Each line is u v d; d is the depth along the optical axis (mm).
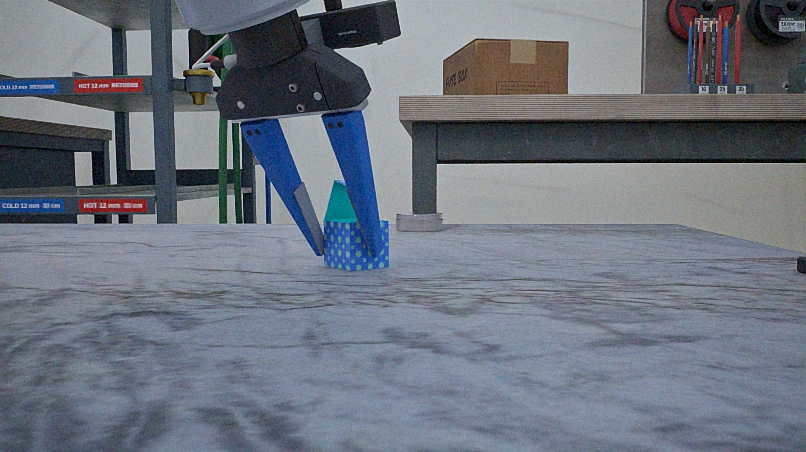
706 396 228
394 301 399
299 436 196
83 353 285
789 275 488
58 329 329
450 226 938
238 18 396
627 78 2093
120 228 928
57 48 2167
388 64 2122
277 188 516
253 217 1810
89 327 334
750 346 292
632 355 279
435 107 1049
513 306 383
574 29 2084
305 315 361
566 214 2139
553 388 238
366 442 191
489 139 1084
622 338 308
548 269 526
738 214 2111
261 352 287
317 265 554
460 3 2098
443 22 2106
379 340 307
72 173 1716
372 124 2145
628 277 484
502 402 224
